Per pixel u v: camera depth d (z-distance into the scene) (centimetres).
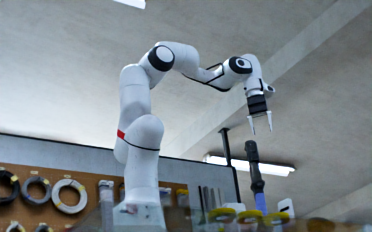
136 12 380.6
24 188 367.4
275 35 421.7
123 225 164.7
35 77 438.0
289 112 537.7
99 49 414.0
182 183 448.0
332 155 646.6
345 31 388.3
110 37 402.4
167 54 200.9
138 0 361.7
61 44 403.6
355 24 382.1
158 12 383.1
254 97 227.0
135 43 412.1
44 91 457.7
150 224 167.1
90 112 496.9
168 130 544.8
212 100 500.8
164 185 435.0
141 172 178.9
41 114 490.8
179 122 532.1
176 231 421.0
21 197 370.2
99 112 498.6
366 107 545.6
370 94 522.3
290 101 518.0
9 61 415.3
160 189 424.4
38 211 371.8
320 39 400.4
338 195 780.6
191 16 390.8
